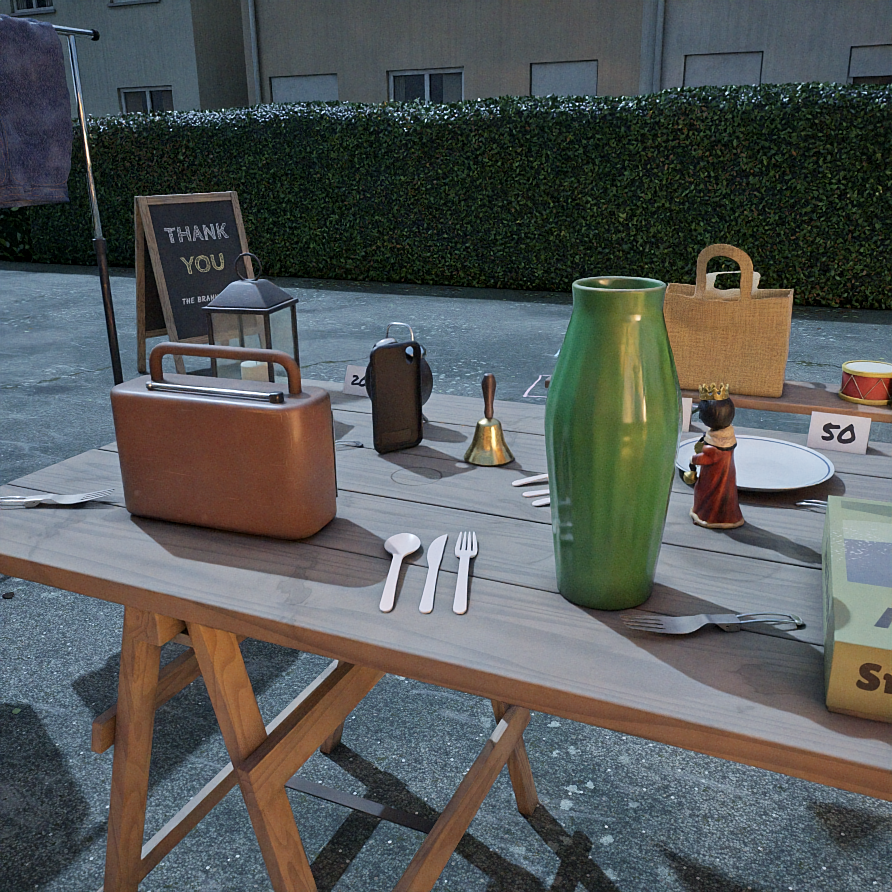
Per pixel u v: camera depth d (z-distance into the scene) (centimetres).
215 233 458.7
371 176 748.3
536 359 492.7
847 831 153.0
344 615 79.5
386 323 599.0
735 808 158.6
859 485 108.0
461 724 182.6
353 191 758.9
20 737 180.4
